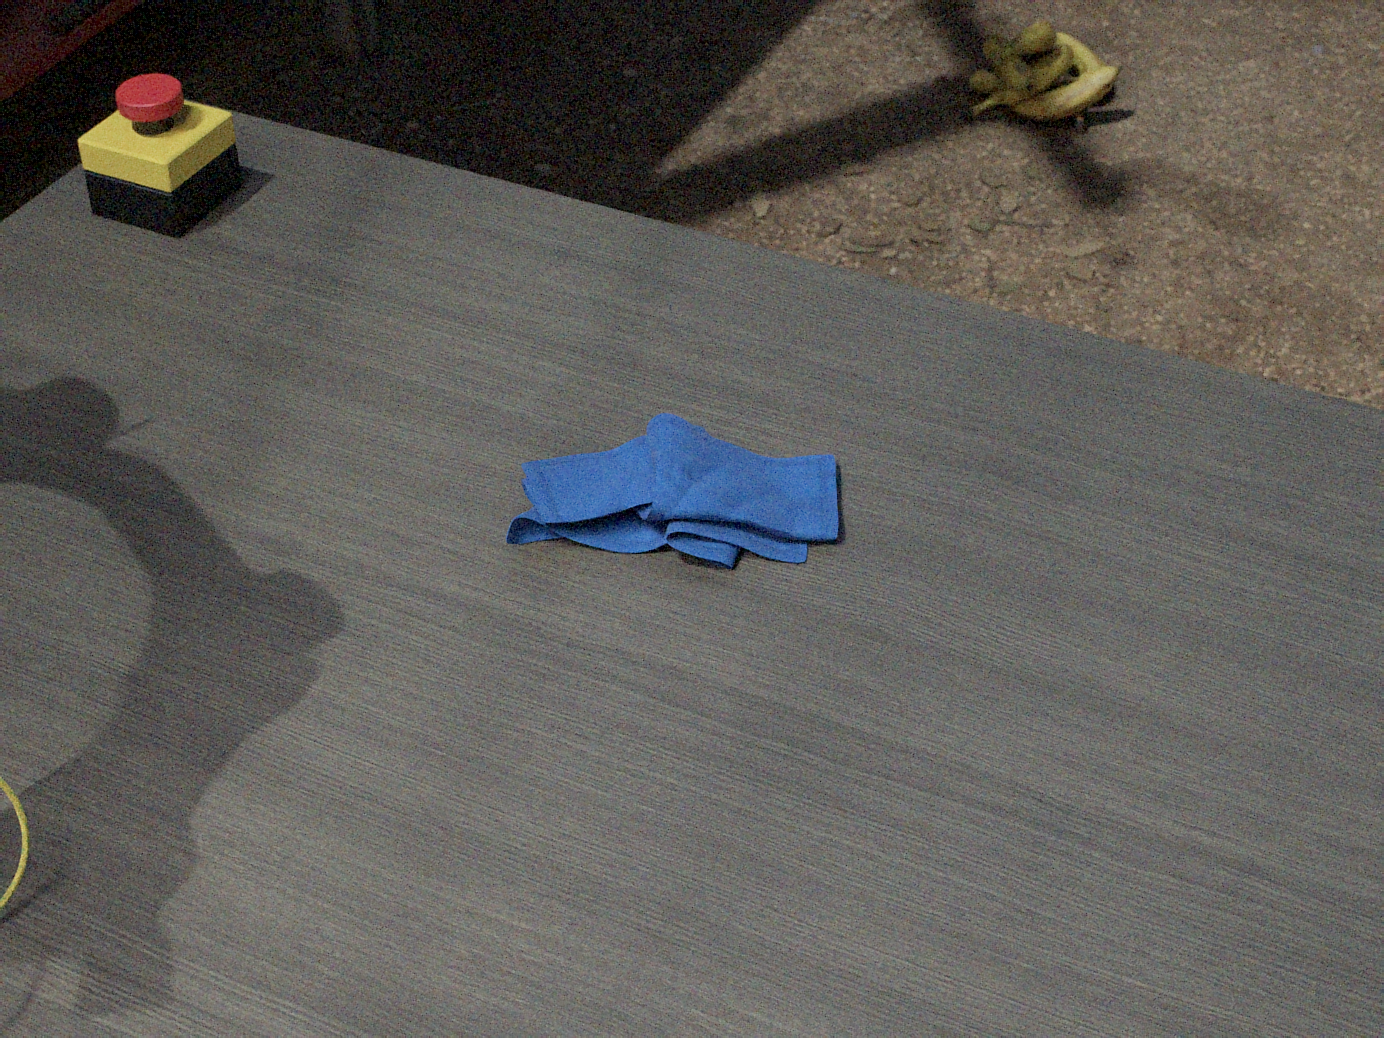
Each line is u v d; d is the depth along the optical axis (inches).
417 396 54.91
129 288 58.61
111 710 47.25
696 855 43.95
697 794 45.12
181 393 55.24
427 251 59.49
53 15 111.16
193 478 52.82
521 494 52.09
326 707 47.17
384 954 42.33
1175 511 51.09
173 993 41.76
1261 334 111.59
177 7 139.24
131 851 44.36
